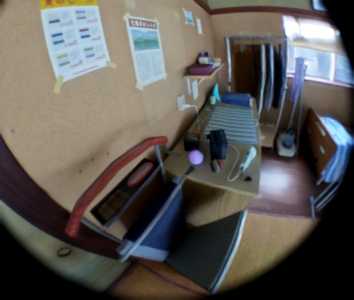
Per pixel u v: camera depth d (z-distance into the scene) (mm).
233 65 1610
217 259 229
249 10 1114
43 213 206
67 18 243
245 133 738
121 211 284
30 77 205
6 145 159
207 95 1396
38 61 214
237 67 1590
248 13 1155
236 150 644
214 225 447
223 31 1463
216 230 396
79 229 294
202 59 923
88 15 290
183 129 937
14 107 180
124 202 310
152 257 387
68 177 300
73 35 273
